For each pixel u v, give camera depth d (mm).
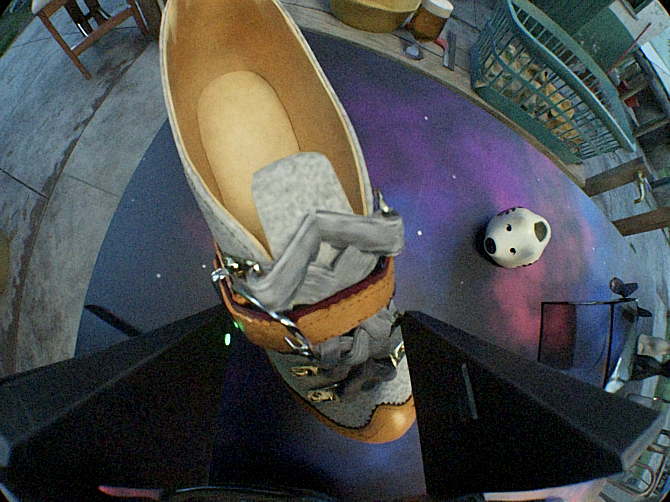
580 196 224
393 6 574
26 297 636
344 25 548
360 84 187
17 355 569
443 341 69
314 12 542
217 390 79
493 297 179
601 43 1118
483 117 207
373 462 146
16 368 552
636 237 1447
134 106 854
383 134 182
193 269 147
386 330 84
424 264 172
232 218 52
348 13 499
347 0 452
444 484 51
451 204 183
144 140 845
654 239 1624
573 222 214
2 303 580
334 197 58
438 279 173
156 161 151
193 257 148
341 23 548
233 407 138
